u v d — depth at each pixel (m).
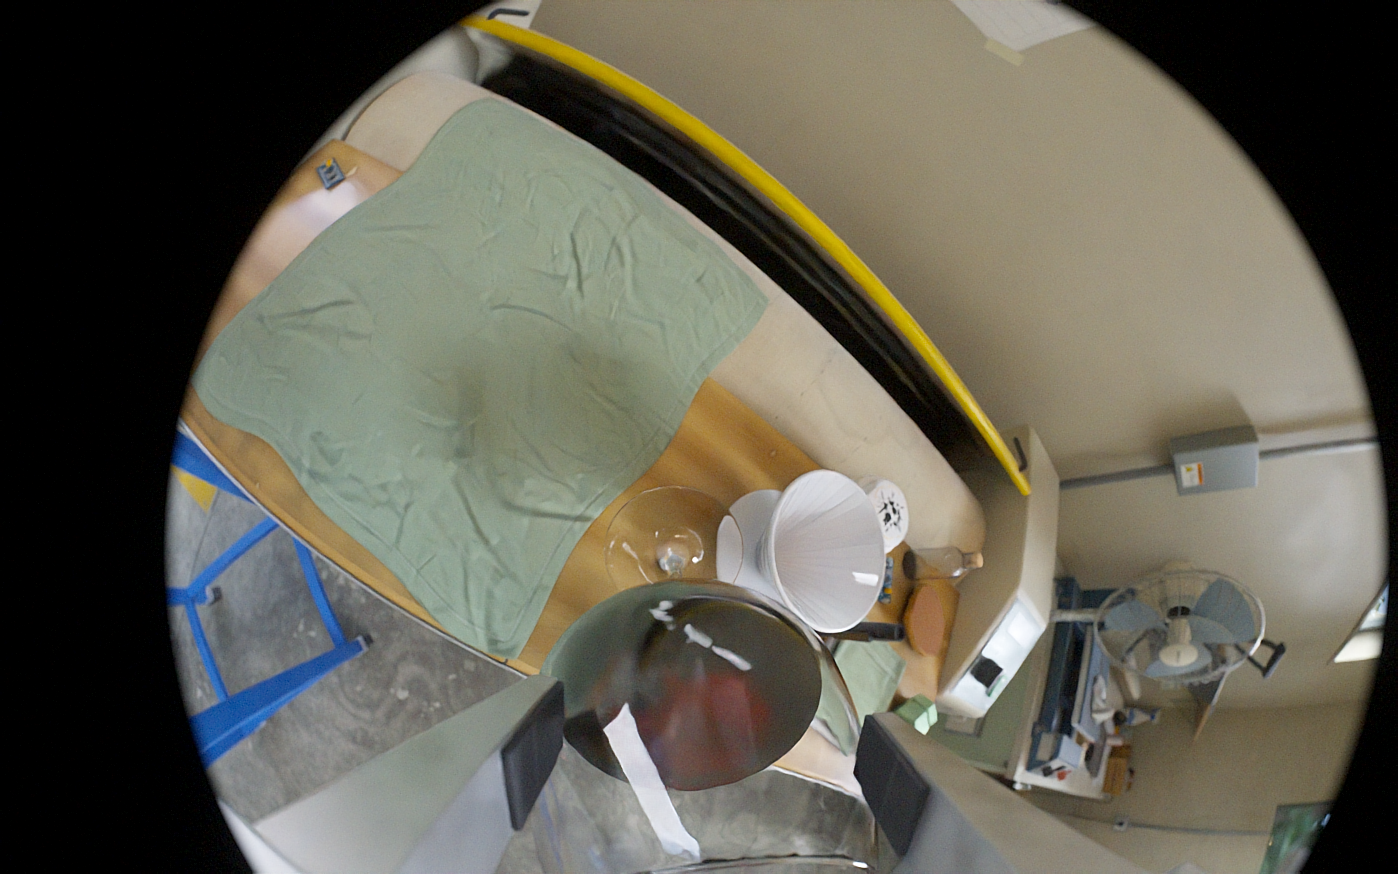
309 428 0.175
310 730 0.606
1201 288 0.331
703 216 0.435
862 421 0.458
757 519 0.360
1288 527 0.520
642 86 0.229
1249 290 0.270
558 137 0.251
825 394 0.430
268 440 0.150
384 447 0.217
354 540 0.202
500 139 0.217
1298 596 0.633
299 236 0.131
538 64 0.206
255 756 0.447
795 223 0.371
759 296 0.380
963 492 0.582
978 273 0.528
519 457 0.282
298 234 0.130
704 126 0.269
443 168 0.205
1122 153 0.249
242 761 0.404
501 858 0.891
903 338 0.466
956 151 0.368
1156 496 0.727
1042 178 0.346
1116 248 0.373
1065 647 0.987
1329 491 0.364
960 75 0.263
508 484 0.277
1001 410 0.757
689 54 0.311
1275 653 0.517
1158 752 1.843
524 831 0.954
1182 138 0.171
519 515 0.282
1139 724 2.046
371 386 0.208
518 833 0.942
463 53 0.164
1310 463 0.373
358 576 0.204
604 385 0.326
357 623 0.753
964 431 0.595
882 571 0.345
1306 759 0.896
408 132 0.162
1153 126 0.186
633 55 0.311
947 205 0.448
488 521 0.267
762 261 0.480
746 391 0.405
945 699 0.583
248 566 0.525
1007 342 0.616
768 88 0.355
